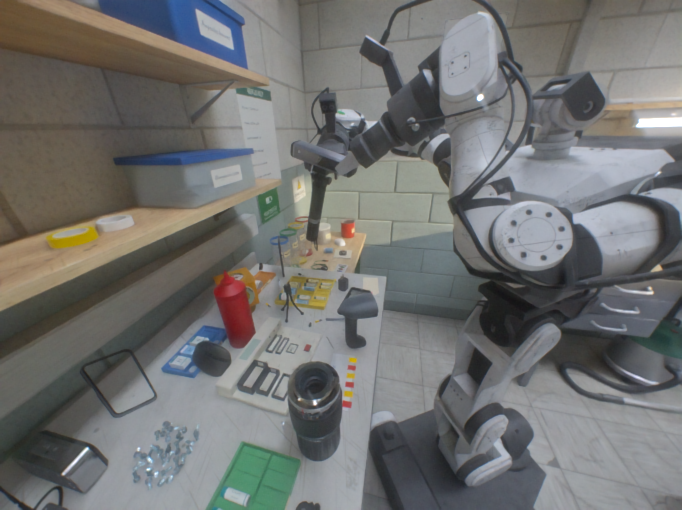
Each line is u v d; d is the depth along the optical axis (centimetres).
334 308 84.6
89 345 49.1
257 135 109.5
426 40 132.5
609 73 121.6
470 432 74.3
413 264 193.9
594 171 36.1
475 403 71.0
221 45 57.3
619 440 124.1
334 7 135.5
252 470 43.8
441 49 32.7
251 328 69.9
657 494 105.5
